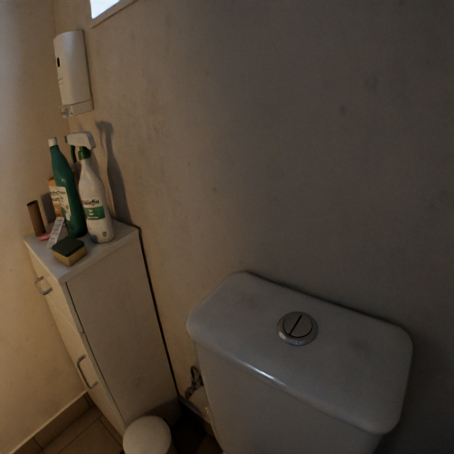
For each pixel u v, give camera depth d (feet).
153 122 2.112
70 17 2.430
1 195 2.605
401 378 1.055
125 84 2.184
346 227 1.412
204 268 2.298
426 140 1.010
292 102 1.378
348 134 1.248
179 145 2.013
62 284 2.154
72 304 2.250
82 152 2.250
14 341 2.880
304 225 1.578
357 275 1.451
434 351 1.239
